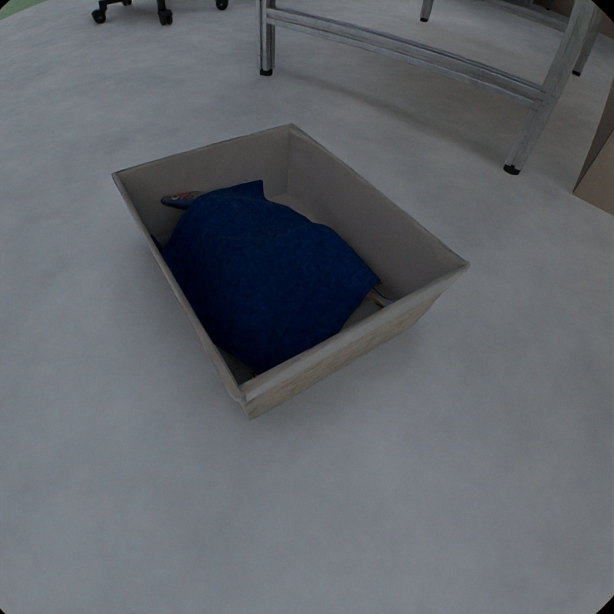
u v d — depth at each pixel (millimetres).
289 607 377
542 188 909
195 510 434
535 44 1896
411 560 411
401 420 518
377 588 392
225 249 613
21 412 489
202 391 529
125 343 569
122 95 1109
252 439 491
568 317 649
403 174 895
